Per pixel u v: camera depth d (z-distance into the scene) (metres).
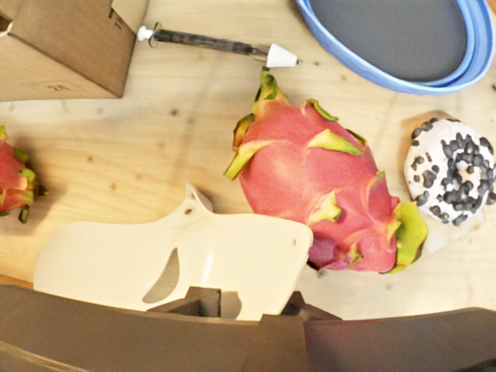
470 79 0.186
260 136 0.162
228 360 0.071
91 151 0.230
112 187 0.230
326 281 0.221
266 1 0.216
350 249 0.137
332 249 0.144
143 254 0.211
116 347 0.070
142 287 0.186
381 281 0.218
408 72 0.208
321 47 0.215
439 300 0.215
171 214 0.224
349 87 0.215
